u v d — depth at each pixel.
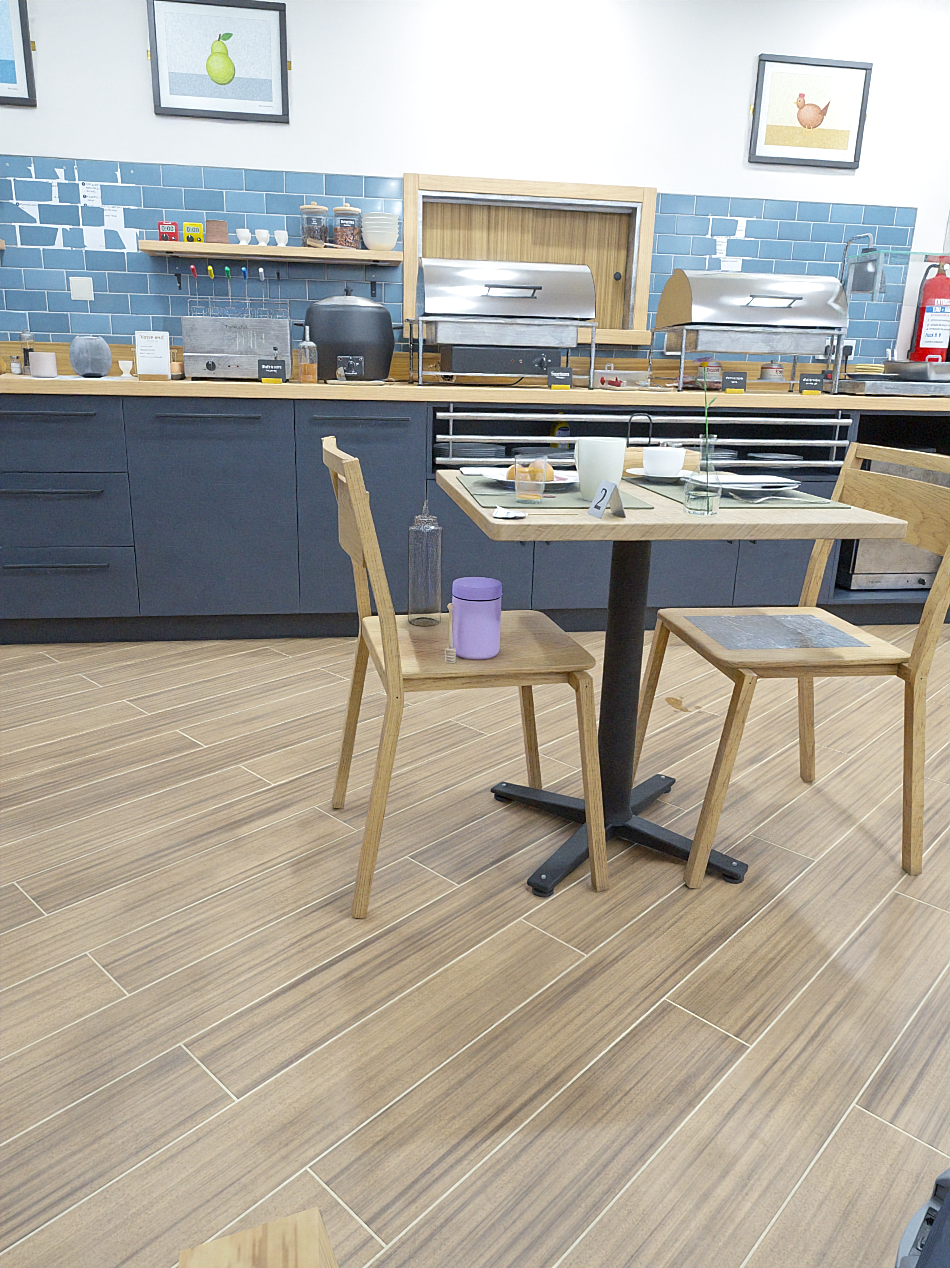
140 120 3.310
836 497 2.026
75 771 2.186
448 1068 1.295
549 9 3.414
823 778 2.255
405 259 3.580
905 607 3.641
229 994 1.434
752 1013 1.422
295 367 3.627
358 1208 1.078
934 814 2.082
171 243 3.248
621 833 1.900
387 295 3.615
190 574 3.102
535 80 3.477
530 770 2.116
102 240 3.400
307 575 3.167
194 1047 1.322
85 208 3.360
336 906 1.673
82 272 3.420
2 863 1.785
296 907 1.667
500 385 3.489
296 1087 1.255
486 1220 1.067
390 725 1.537
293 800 2.070
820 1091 1.271
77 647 3.109
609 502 1.461
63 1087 1.244
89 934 1.574
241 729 2.458
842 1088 1.278
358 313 3.071
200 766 2.230
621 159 3.610
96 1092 1.237
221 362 3.066
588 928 1.627
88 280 3.420
